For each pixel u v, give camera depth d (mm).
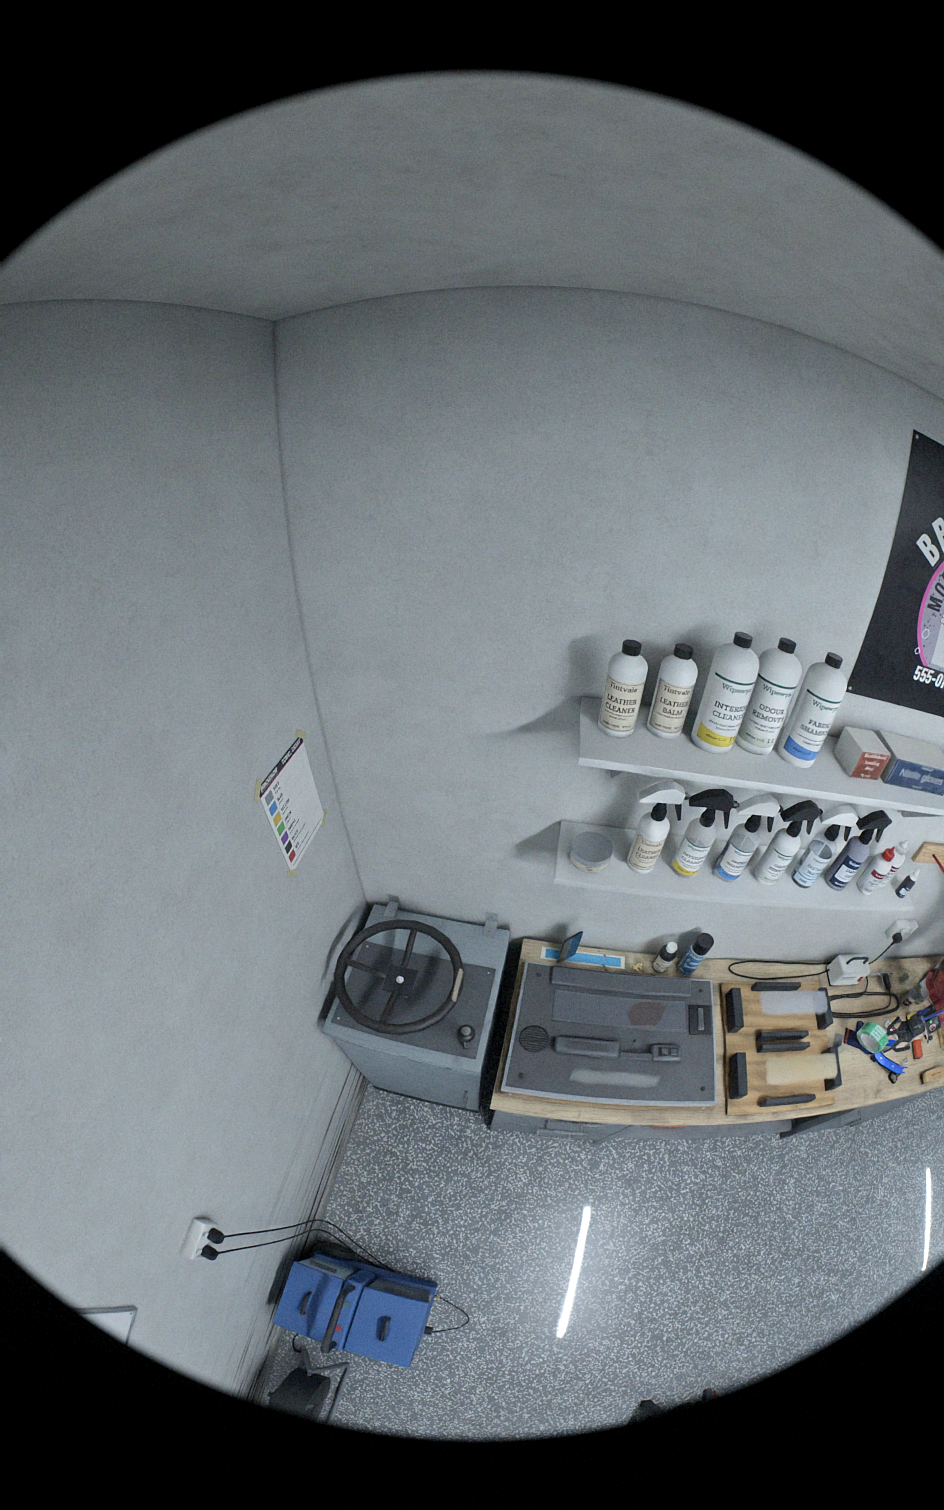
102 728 521
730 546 732
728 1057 1163
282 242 290
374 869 1550
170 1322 319
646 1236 1202
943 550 571
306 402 707
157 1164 535
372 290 521
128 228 141
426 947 1505
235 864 884
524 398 655
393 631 995
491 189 222
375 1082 1711
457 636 973
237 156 103
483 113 98
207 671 736
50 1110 345
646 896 1358
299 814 1141
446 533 840
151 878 640
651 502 724
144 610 563
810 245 183
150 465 487
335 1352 700
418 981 1396
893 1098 886
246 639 832
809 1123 1311
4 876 359
